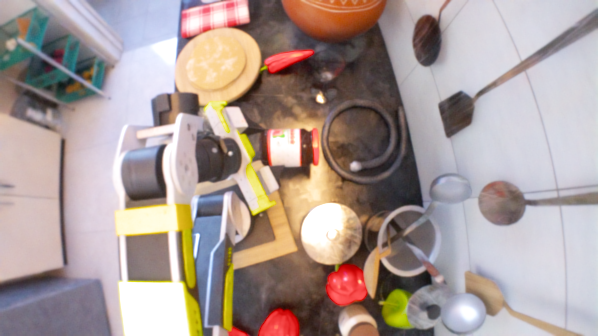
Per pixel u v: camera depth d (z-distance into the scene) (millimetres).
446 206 461
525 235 259
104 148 1456
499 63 268
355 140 585
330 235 468
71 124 1487
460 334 285
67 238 1364
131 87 1518
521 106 247
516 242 275
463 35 325
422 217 413
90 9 1168
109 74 1540
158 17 1607
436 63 419
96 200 1404
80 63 1437
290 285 538
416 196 565
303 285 538
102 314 1211
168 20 1599
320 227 492
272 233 523
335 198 566
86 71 1447
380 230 423
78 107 1506
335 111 578
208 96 566
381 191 568
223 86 563
